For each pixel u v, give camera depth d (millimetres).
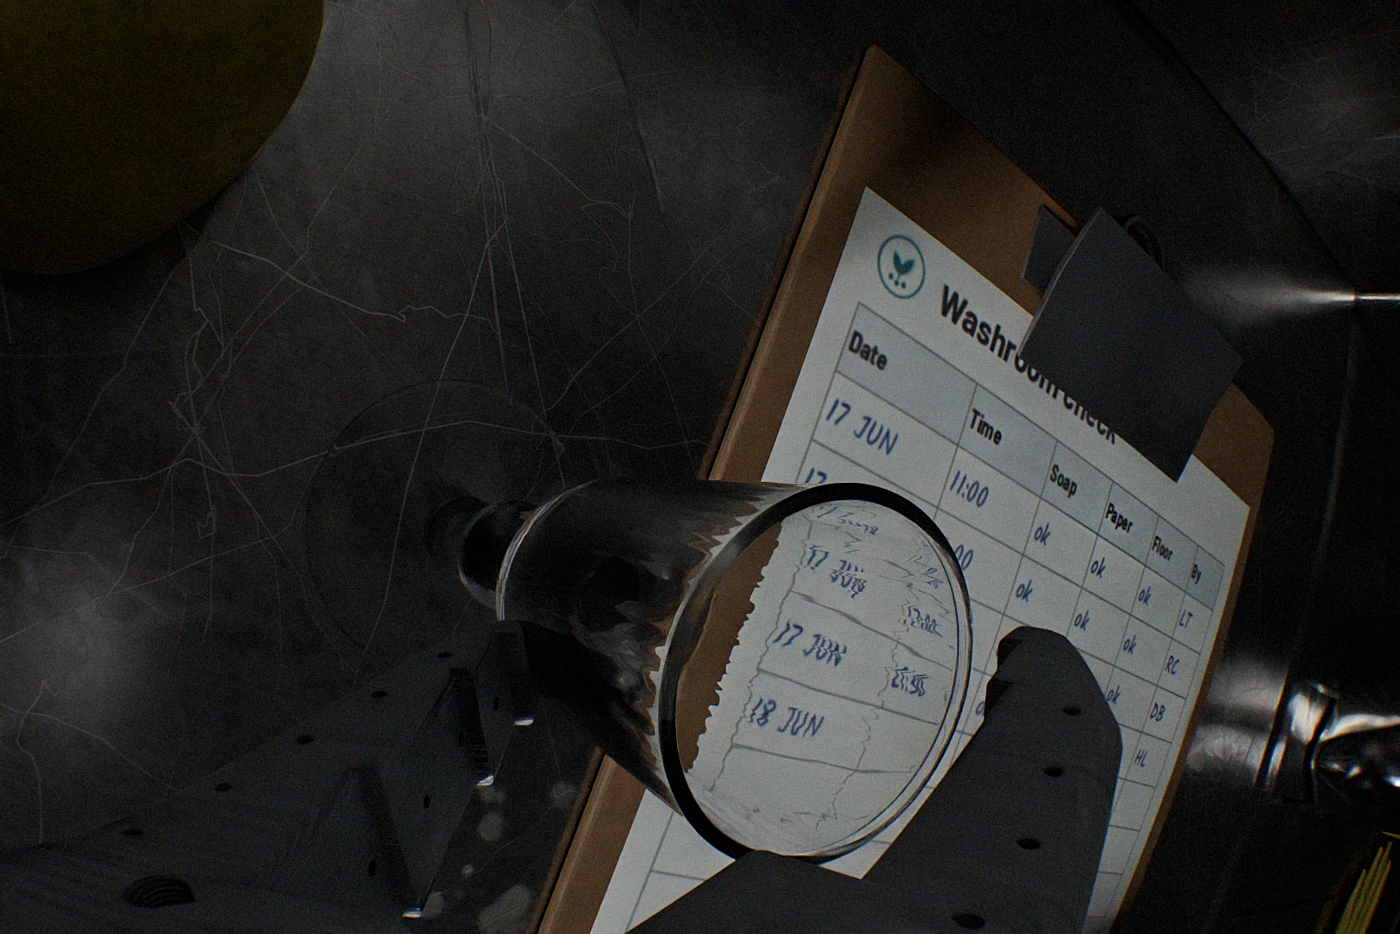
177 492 150
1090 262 245
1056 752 74
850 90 219
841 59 217
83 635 141
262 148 153
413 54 166
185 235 148
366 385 167
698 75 198
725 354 205
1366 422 435
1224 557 317
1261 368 334
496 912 185
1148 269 253
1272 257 338
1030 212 248
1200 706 318
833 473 217
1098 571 273
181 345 149
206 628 154
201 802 70
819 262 212
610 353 192
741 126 204
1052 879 59
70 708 140
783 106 209
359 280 165
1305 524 367
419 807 85
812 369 212
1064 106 262
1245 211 324
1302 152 310
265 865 62
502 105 176
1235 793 354
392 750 81
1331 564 390
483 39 173
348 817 74
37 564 137
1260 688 355
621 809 194
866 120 217
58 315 137
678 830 202
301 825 68
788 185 211
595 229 188
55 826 137
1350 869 523
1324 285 370
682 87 196
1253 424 324
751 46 204
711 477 203
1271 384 340
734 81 202
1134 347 263
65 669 140
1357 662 462
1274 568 352
